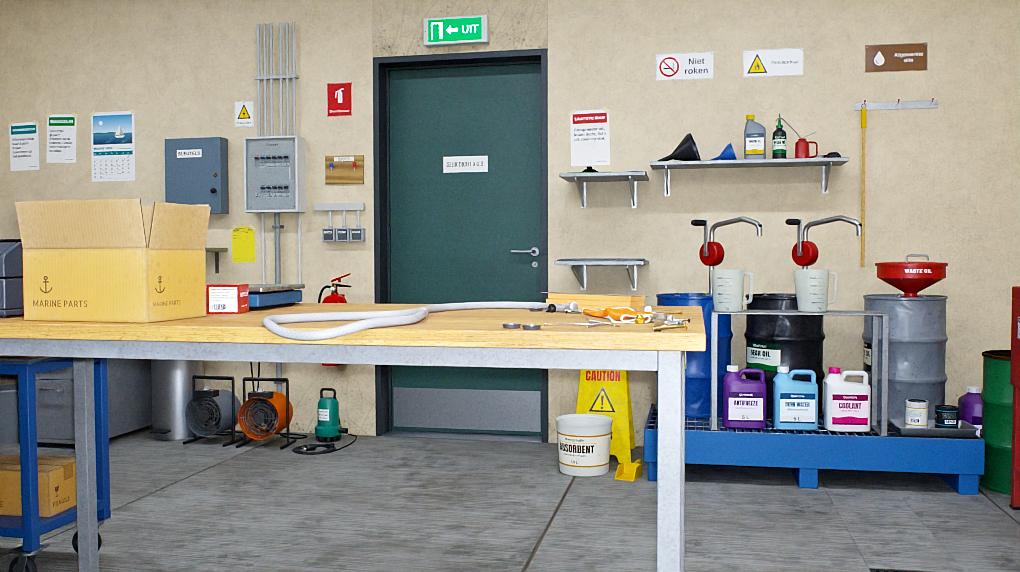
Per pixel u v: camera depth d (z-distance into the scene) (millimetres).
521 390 5067
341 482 4049
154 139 5320
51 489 2825
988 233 4407
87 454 2542
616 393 4481
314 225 5130
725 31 4632
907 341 4103
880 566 2920
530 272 5034
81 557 2555
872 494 3801
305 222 5141
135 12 5319
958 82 4412
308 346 1664
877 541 3176
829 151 4548
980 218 4413
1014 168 4373
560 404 4874
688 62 4672
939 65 4428
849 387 3937
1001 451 3797
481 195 5076
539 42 4832
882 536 3232
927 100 4442
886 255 4509
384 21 5005
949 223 4443
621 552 3081
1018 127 4363
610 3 4748
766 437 3931
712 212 4676
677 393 1525
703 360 4307
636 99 4737
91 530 2558
